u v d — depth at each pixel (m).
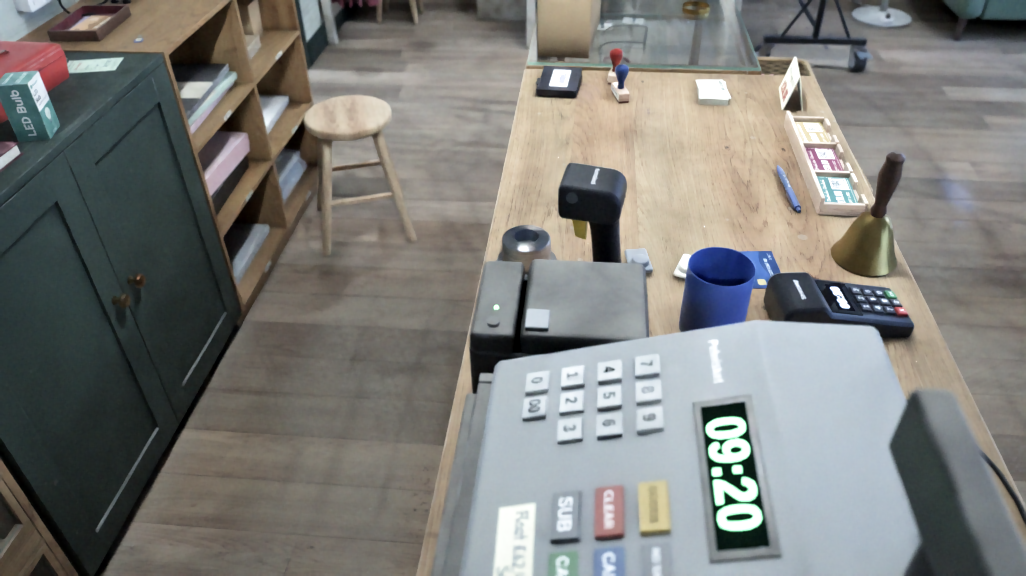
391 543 1.840
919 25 4.421
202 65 2.336
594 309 0.833
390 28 4.482
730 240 1.145
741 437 0.604
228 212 2.319
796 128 1.354
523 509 0.615
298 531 1.869
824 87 3.784
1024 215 2.890
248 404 2.196
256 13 2.641
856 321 0.954
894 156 0.998
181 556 1.818
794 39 3.881
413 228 2.875
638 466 0.615
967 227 2.833
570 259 1.114
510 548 0.590
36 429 1.508
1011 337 2.369
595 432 0.655
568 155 1.351
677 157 1.340
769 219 1.187
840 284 1.005
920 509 0.476
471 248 2.771
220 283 2.240
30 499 1.518
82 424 1.650
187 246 2.058
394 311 2.506
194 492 1.962
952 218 2.880
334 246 2.792
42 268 1.504
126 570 1.791
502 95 3.758
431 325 2.450
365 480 1.984
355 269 2.683
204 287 2.162
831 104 3.638
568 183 0.907
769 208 1.211
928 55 4.081
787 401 0.624
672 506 0.577
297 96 2.901
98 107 1.645
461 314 2.489
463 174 3.176
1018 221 2.859
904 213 2.910
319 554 1.819
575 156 1.348
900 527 0.532
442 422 2.134
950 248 2.733
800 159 1.304
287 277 2.653
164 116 1.901
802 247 1.129
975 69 3.934
